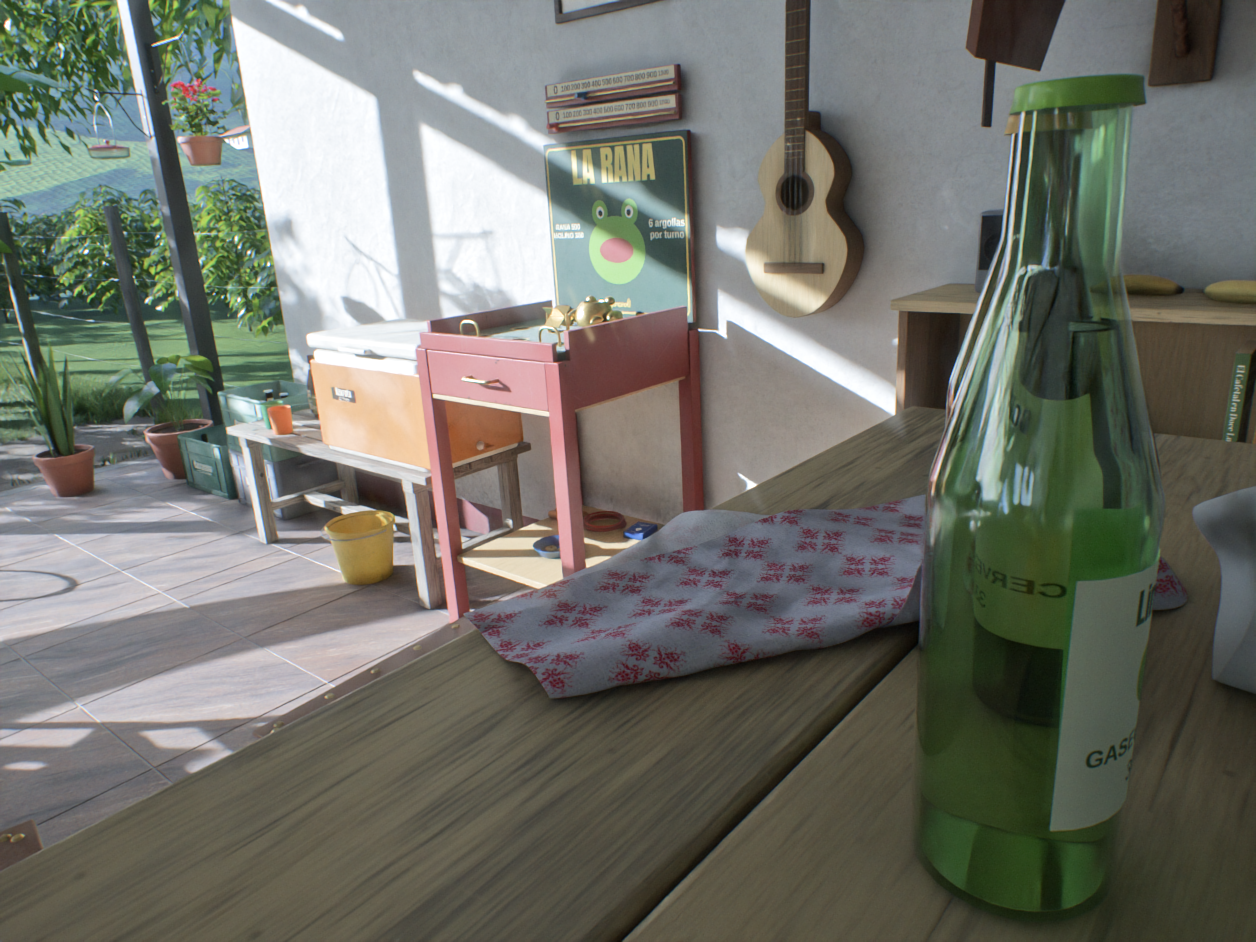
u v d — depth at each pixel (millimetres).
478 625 452
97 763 2069
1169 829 290
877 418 2202
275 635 2649
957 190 1936
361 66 3105
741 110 2216
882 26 1946
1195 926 252
